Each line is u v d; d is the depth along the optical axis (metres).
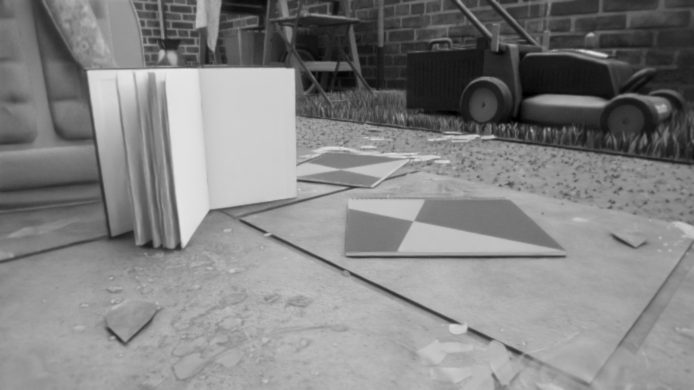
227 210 0.681
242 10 3.291
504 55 1.415
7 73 0.621
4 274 0.468
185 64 3.281
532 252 0.502
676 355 0.327
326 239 0.562
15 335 0.358
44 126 0.664
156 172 0.508
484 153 1.113
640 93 1.823
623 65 1.317
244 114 0.660
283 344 0.348
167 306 0.405
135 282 0.451
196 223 0.597
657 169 0.942
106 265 0.491
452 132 1.447
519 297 0.417
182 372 0.313
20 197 0.675
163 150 0.497
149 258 0.509
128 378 0.308
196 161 0.602
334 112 1.887
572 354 0.332
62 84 0.652
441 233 0.558
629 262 0.488
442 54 1.608
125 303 0.410
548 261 0.493
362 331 0.365
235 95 0.645
